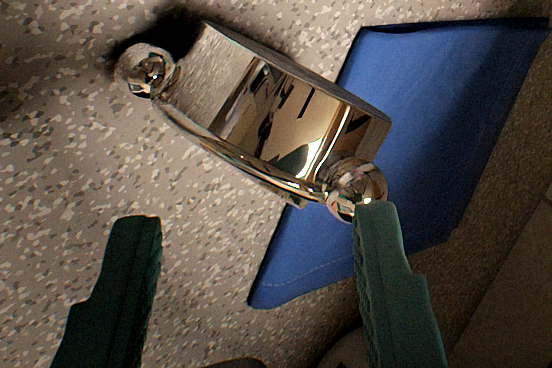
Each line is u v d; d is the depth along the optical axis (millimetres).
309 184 273
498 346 637
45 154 298
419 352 189
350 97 305
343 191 270
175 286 384
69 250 329
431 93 440
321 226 427
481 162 517
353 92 388
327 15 361
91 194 321
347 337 513
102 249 340
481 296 644
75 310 198
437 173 489
